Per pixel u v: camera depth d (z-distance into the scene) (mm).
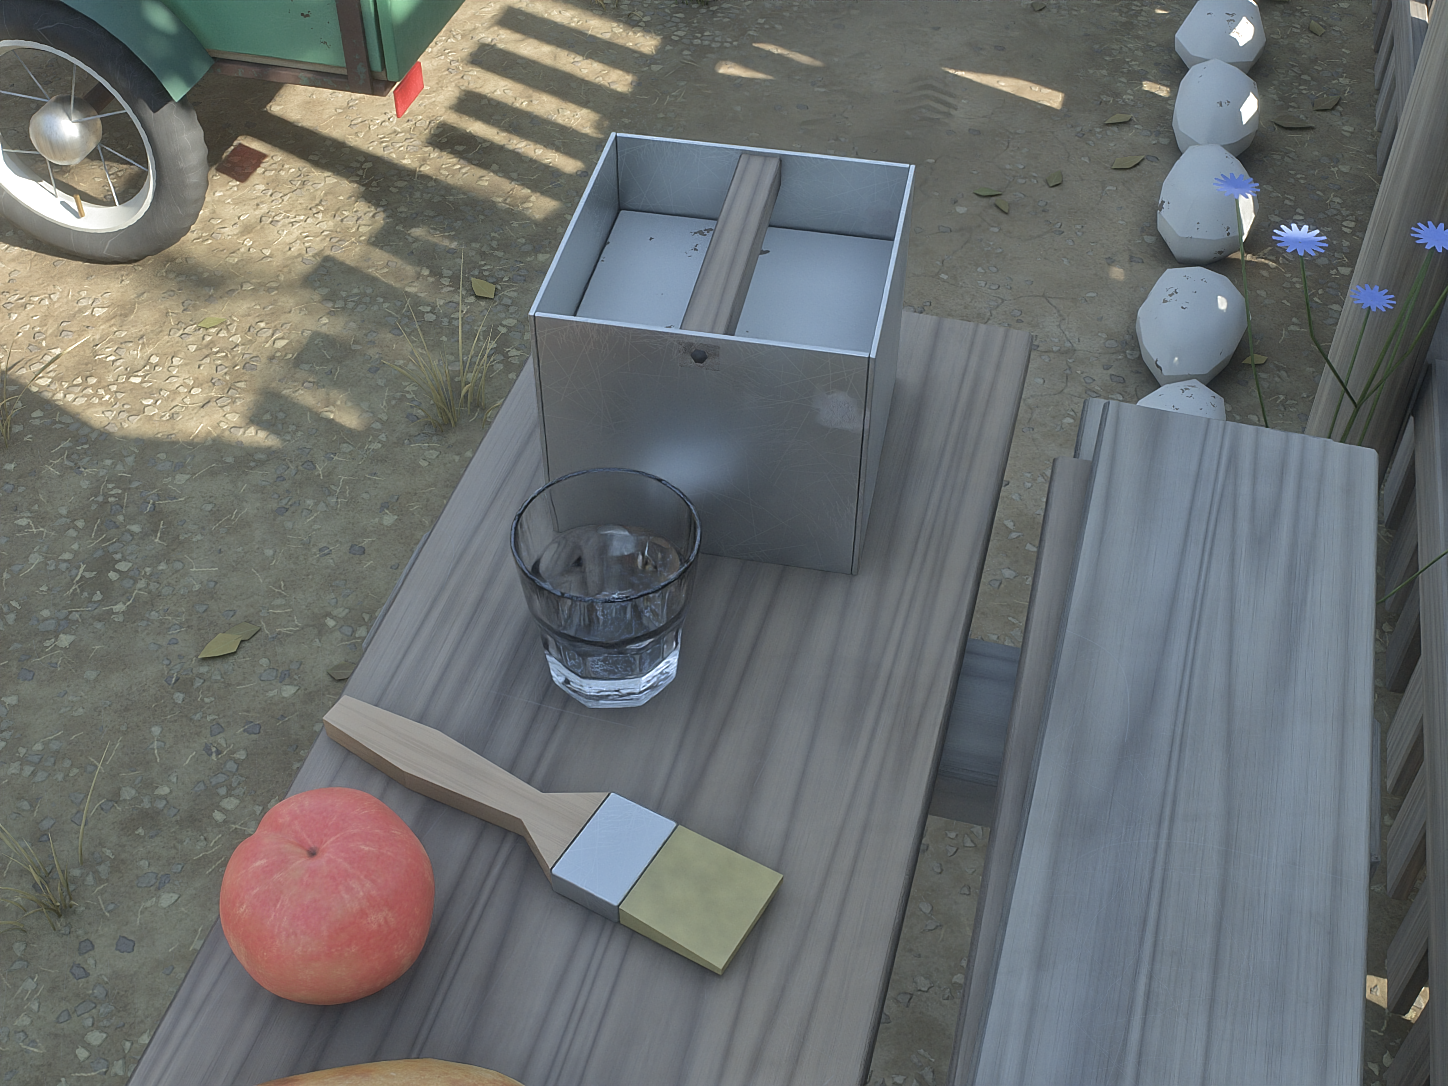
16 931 1551
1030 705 758
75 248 2264
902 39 2736
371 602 1849
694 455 812
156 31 2019
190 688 1761
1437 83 1426
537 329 775
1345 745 711
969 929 1559
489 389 2106
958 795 801
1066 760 706
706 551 856
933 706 788
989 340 982
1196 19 2627
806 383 767
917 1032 1484
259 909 630
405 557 1898
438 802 748
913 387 952
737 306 788
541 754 768
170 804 1655
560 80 2640
